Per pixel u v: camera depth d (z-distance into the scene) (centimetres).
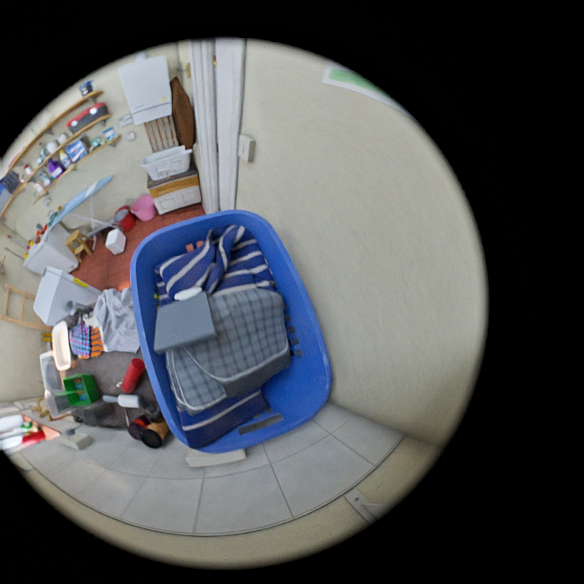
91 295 112.1
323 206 21.2
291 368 41.8
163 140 99.3
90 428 38.6
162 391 27.1
